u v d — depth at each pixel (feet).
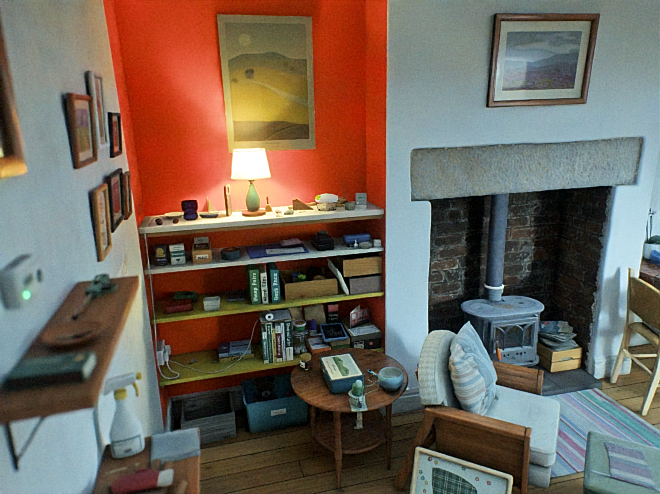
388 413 8.221
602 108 9.455
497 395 8.215
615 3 8.962
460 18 8.324
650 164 10.066
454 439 7.508
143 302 7.809
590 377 11.029
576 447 8.983
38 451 3.073
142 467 4.123
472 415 7.247
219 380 10.152
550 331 11.352
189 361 9.456
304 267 9.979
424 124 8.645
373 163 9.317
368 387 7.932
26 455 2.893
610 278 10.579
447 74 8.517
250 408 9.400
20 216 3.119
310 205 9.458
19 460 2.709
